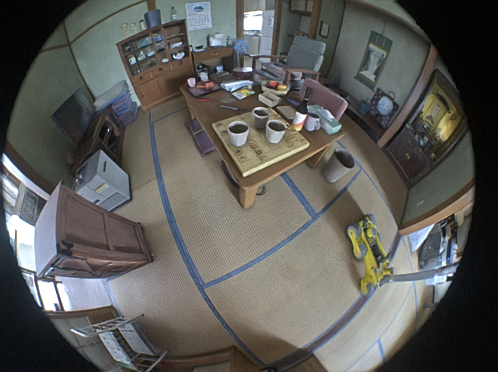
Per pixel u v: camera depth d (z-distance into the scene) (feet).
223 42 5.422
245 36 9.263
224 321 1.798
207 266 2.476
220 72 6.414
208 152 3.982
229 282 2.305
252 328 1.689
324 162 3.797
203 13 3.266
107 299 1.514
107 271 1.376
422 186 1.990
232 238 2.797
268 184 3.441
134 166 3.804
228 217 3.035
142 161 3.896
